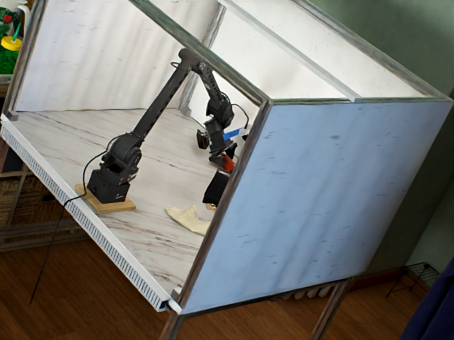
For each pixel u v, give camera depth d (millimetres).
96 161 3267
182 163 3486
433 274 4664
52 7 3213
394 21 4305
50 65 3343
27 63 3231
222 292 2780
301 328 4165
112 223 2966
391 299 4663
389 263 4719
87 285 3874
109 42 3464
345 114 2657
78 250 4063
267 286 2928
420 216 4639
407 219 4564
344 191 2897
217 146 3542
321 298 4437
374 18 4380
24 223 3866
